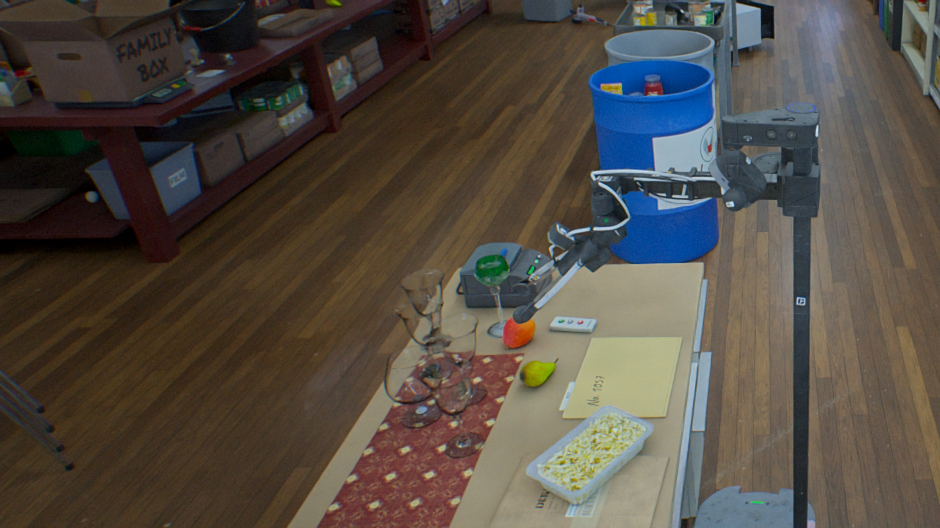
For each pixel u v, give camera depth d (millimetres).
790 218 4278
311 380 2996
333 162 4748
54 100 3238
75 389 2914
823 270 3811
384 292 3535
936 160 5041
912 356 3234
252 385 2961
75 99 3246
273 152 4487
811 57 7009
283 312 3378
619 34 4466
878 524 2472
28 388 2911
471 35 7324
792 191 1718
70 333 3208
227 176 4165
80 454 2633
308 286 3560
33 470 2567
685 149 3601
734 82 6322
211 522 2406
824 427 2850
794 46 7311
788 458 2710
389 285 3586
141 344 3158
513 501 1552
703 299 2270
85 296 3441
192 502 2471
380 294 3520
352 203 4285
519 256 2180
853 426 2859
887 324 3429
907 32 7122
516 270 2121
